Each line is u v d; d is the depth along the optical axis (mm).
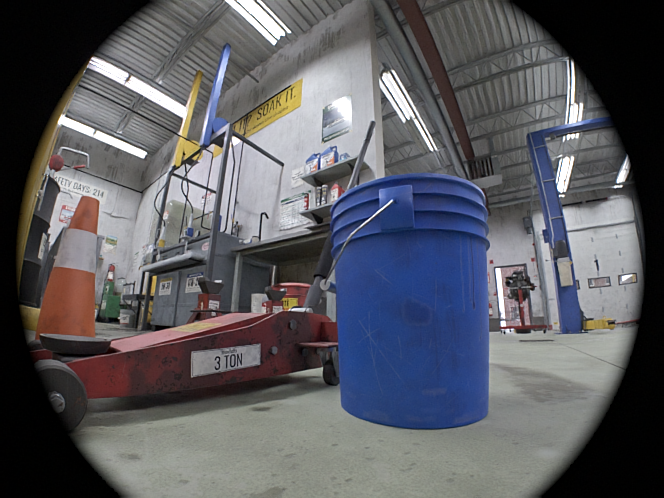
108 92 5006
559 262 3925
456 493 198
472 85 4403
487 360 410
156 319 3205
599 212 7102
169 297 3094
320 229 2112
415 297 387
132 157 7021
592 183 7322
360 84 3101
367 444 308
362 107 3005
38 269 1544
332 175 2925
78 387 256
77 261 606
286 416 407
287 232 3301
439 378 364
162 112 5767
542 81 4575
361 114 2992
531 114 5534
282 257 2963
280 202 3494
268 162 3833
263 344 568
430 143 5772
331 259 937
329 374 626
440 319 379
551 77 4428
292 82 3938
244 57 4552
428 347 372
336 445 305
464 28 3822
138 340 456
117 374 345
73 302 578
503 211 8827
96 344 360
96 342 360
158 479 200
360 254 440
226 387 580
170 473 214
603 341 1677
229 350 500
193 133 5808
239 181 4182
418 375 368
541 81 4606
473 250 416
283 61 4245
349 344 440
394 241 410
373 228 430
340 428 362
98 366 326
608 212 6937
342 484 220
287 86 3991
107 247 6336
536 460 233
